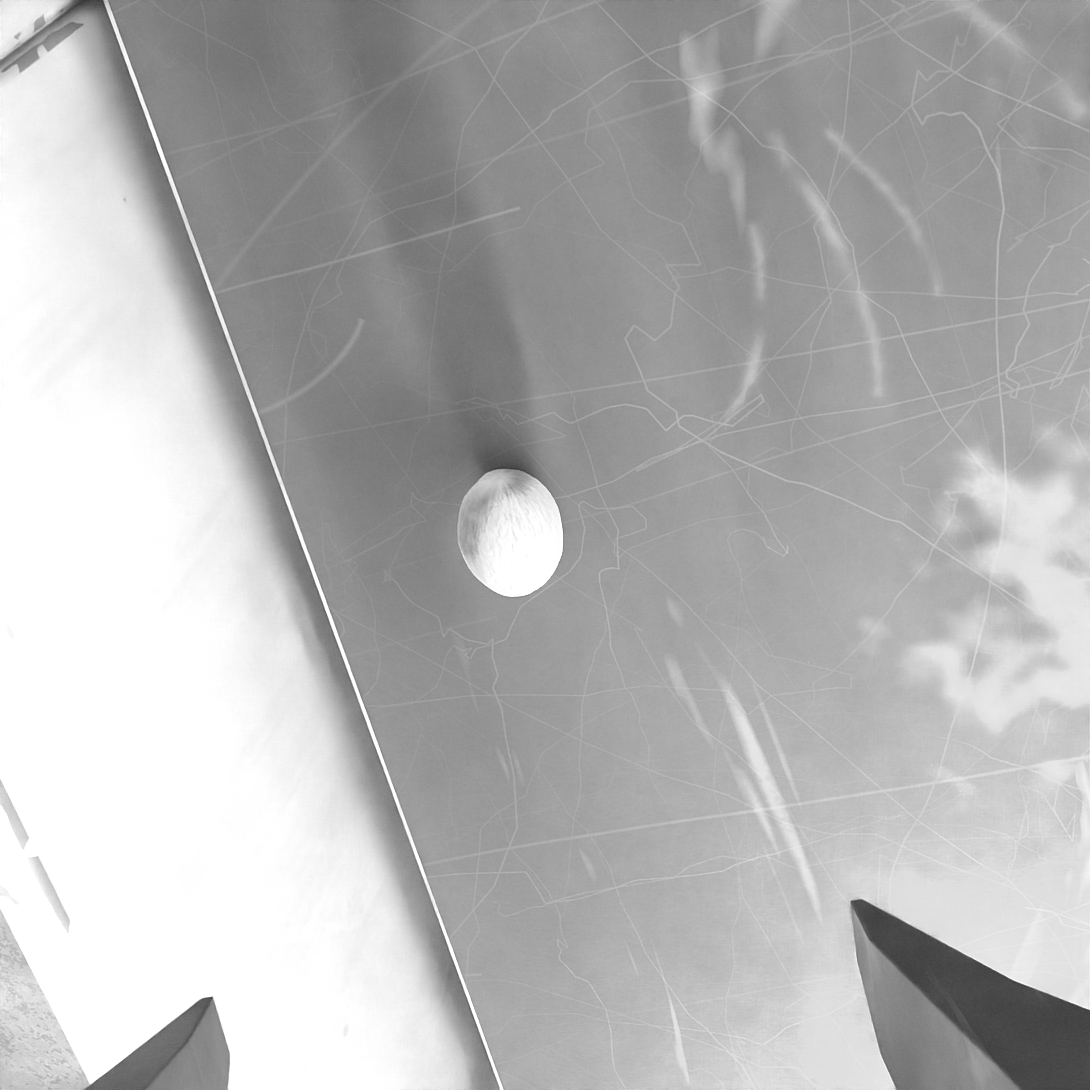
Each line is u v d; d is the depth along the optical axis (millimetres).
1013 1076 192
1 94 343
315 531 408
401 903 475
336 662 450
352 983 447
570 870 444
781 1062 461
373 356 380
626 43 331
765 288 350
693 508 380
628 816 430
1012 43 315
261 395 392
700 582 390
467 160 351
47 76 356
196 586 394
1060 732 387
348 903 448
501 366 374
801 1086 464
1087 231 329
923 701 392
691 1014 460
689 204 345
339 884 444
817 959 439
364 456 394
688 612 395
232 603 407
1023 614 374
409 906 479
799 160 335
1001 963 425
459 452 387
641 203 347
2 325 339
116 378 371
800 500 373
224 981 394
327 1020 435
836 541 376
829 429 363
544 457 383
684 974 453
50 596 347
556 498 387
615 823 432
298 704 432
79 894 349
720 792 419
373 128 353
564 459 382
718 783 418
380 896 464
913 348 349
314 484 401
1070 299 336
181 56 355
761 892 432
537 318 366
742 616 392
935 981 221
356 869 453
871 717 397
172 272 393
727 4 323
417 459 391
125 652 368
